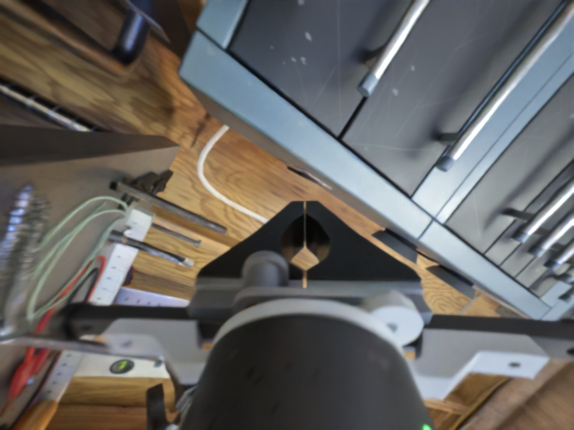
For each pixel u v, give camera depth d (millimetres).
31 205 130
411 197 254
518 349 63
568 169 299
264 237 108
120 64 278
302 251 800
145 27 292
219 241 628
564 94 253
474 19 199
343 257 91
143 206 435
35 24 172
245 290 61
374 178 232
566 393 1221
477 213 289
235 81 170
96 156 183
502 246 326
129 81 513
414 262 413
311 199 735
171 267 699
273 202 706
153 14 259
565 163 293
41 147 147
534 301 402
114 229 328
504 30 210
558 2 213
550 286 396
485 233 307
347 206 779
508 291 372
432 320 72
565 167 299
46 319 254
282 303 51
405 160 233
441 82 212
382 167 229
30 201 128
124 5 290
